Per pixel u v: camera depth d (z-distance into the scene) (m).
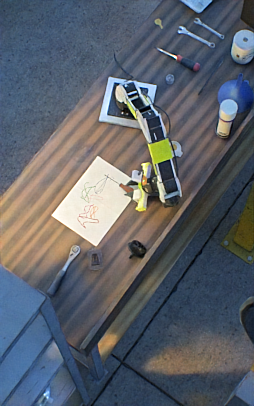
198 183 3.021
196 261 3.953
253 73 3.321
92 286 3.005
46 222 3.094
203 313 3.862
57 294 2.994
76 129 3.232
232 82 3.258
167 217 3.100
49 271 3.025
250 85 3.301
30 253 3.050
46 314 2.026
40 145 4.172
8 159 4.145
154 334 3.827
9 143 4.177
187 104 3.271
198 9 3.426
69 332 2.945
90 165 3.177
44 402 3.092
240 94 3.215
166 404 3.713
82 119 3.248
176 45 3.367
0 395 2.199
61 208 3.113
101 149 3.201
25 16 4.446
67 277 3.017
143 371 3.766
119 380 3.751
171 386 3.742
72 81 4.304
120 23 4.430
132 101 3.093
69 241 3.067
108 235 3.075
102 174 3.163
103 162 3.180
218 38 3.379
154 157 2.885
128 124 3.225
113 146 3.206
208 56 3.349
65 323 2.956
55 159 3.186
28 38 4.397
